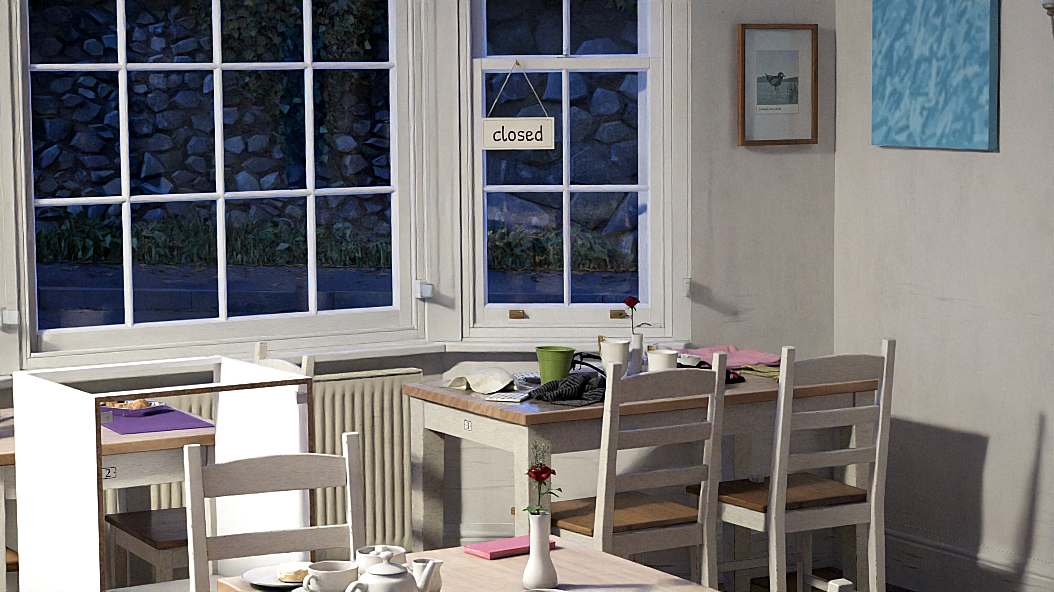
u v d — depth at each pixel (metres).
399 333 7.029
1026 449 6.586
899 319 7.049
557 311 7.091
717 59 7.014
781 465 6.040
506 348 7.026
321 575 3.726
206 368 6.630
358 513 4.609
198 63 6.671
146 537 5.760
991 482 6.725
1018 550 6.640
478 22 7.070
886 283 7.094
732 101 7.057
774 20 7.114
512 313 7.063
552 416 5.867
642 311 7.071
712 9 6.989
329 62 6.890
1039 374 6.520
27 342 6.418
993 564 6.712
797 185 7.214
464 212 7.062
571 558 4.104
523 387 6.280
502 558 4.109
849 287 7.256
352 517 4.603
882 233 7.097
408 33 7.002
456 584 3.904
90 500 4.790
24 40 6.380
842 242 7.274
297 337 6.852
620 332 7.065
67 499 4.906
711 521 5.965
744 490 6.321
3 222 6.302
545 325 7.081
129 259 6.601
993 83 6.575
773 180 7.164
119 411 5.833
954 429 6.855
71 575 4.914
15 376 5.139
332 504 6.825
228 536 4.508
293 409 5.072
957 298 6.808
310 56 6.845
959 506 6.856
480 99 7.040
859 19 7.133
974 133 6.633
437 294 7.067
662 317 7.051
